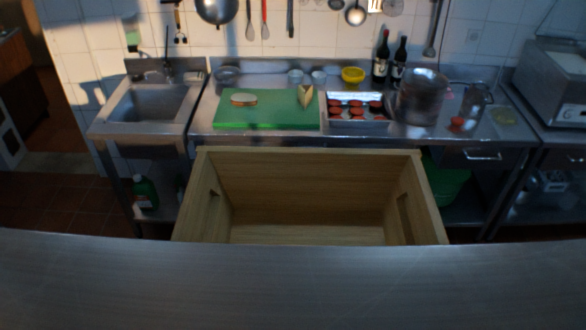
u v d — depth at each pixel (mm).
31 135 3036
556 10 1789
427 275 169
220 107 1782
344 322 152
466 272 170
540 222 2107
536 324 147
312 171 341
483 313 153
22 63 2804
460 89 1998
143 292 160
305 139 1663
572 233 2266
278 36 1960
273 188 346
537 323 147
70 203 2437
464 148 1704
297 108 1780
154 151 1835
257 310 156
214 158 338
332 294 162
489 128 1718
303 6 1849
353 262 175
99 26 1907
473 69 2037
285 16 1886
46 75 3913
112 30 1926
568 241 181
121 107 1893
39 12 1804
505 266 171
